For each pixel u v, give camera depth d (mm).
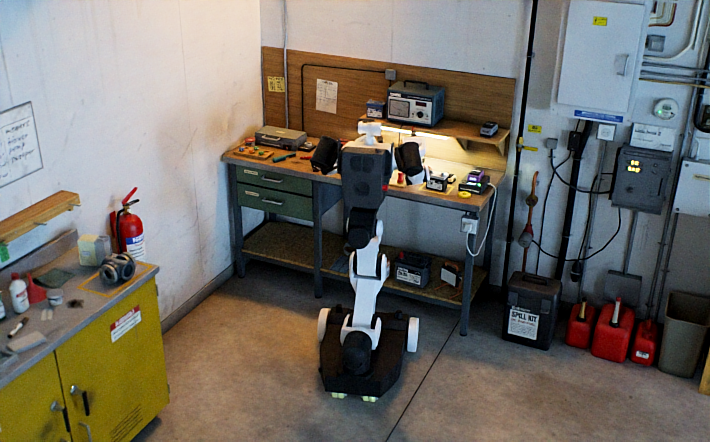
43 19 3403
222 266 5203
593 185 4533
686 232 4423
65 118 3637
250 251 5178
